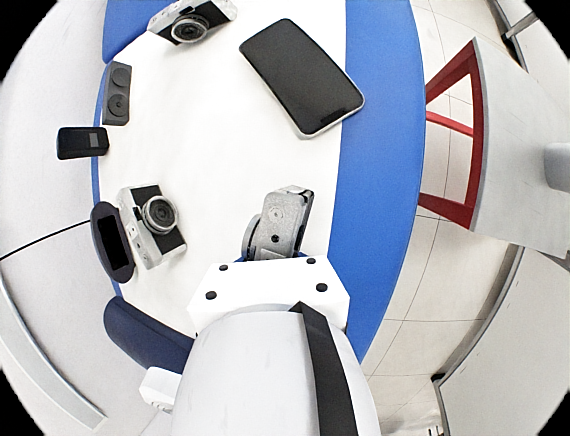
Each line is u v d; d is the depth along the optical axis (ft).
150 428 1.338
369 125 0.518
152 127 0.685
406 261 2.650
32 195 0.514
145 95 0.657
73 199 0.984
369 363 3.380
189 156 0.678
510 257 2.034
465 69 0.595
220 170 0.661
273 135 0.588
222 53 0.531
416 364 3.128
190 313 0.249
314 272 0.339
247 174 0.644
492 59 0.341
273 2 0.418
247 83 0.554
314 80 0.481
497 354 1.465
